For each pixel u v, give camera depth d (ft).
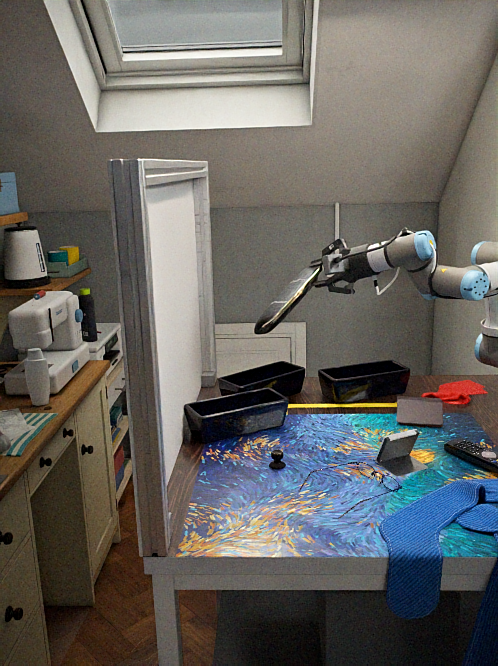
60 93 7.189
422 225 9.219
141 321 3.154
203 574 3.506
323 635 5.058
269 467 4.466
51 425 5.915
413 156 8.201
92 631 6.834
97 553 7.413
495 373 6.868
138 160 2.961
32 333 6.572
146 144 7.990
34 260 7.906
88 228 9.417
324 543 3.556
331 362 9.791
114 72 7.976
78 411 6.805
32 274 7.899
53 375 6.621
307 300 9.562
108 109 7.908
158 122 7.791
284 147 8.041
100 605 7.238
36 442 5.554
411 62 6.772
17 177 8.614
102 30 7.410
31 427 5.849
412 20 6.283
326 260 4.688
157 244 4.063
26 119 7.578
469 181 7.666
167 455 4.288
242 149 8.077
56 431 5.955
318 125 7.669
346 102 7.315
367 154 8.165
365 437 4.906
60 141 7.940
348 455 4.613
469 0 6.073
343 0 6.074
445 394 5.598
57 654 6.524
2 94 7.204
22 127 7.706
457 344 8.306
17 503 5.189
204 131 7.768
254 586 3.545
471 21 6.293
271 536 3.638
